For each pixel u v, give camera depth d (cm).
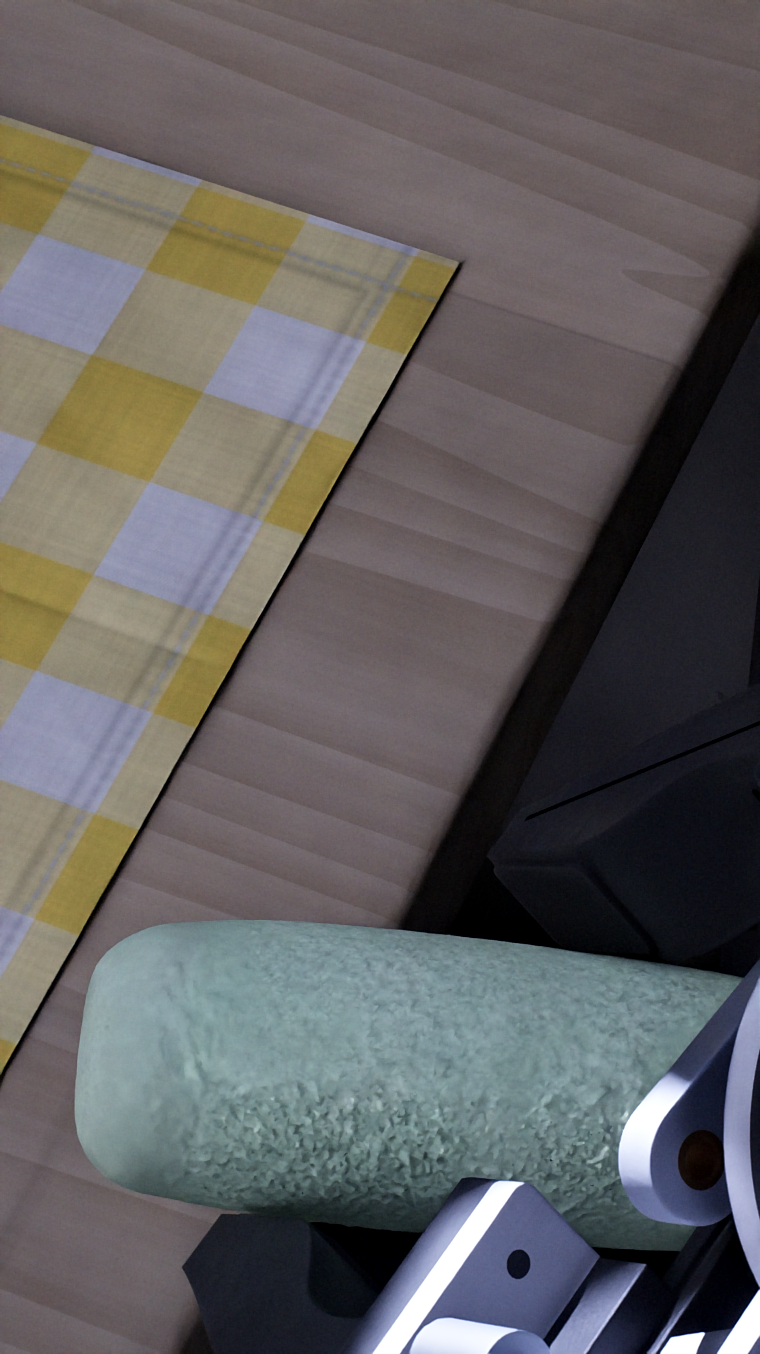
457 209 63.6
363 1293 43.8
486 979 45.7
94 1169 53.5
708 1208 38.1
